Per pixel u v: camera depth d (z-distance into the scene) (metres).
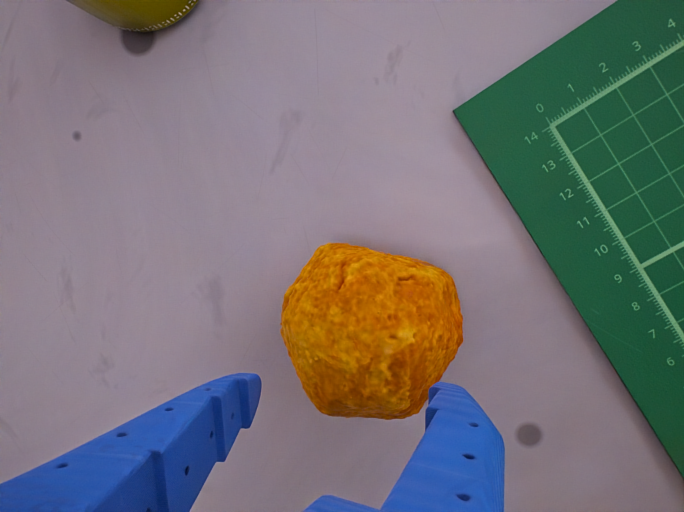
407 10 0.151
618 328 0.150
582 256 0.149
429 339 0.121
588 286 0.150
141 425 0.083
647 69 0.140
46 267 0.183
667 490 0.157
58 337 0.186
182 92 0.166
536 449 0.162
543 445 0.162
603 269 0.149
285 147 0.163
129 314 0.180
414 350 0.119
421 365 0.122
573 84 0.144
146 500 0.073
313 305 0.126
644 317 0.149
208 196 0.169
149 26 0.157
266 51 0.159
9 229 0.183
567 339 0.156
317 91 0.158
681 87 0.139
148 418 0.085
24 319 0.187
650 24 0.138
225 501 0.183
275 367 0.173
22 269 0.184
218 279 0.172
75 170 0.176
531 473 0.164
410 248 0.160
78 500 0.062
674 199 0.143
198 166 0.168
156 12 0.149
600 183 0.146
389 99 0.155
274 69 0.160
